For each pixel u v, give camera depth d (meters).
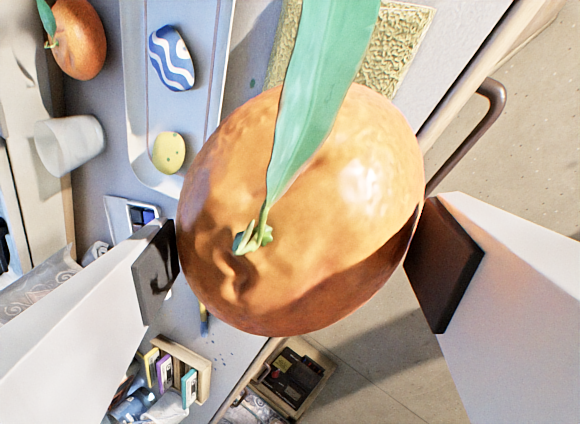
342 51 0.051
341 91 0.056
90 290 0.064
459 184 0.884
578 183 0.772
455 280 0.063
